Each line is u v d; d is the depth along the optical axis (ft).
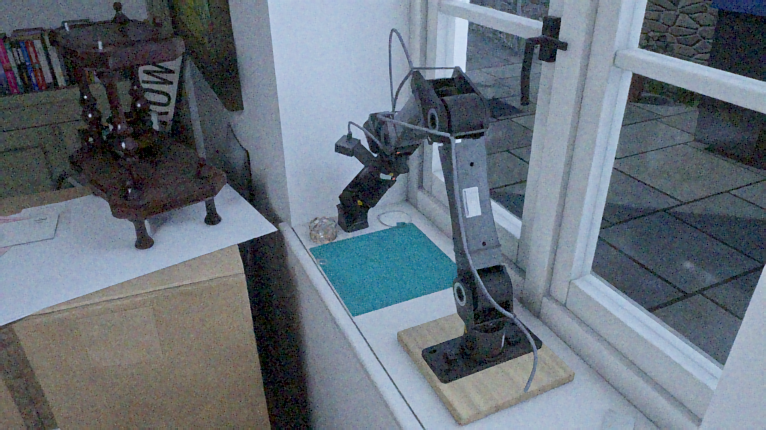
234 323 3.677
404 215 4.412
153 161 4.063
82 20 7.931
